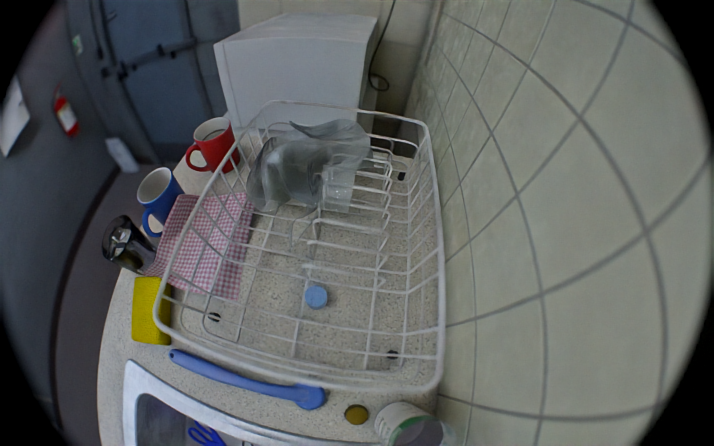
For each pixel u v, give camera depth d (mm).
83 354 536
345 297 318
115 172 1401
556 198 139
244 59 391
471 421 153
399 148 1005
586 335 78
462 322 257
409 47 736
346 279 334
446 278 337
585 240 103
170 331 153
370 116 662
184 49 755
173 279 272
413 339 291
